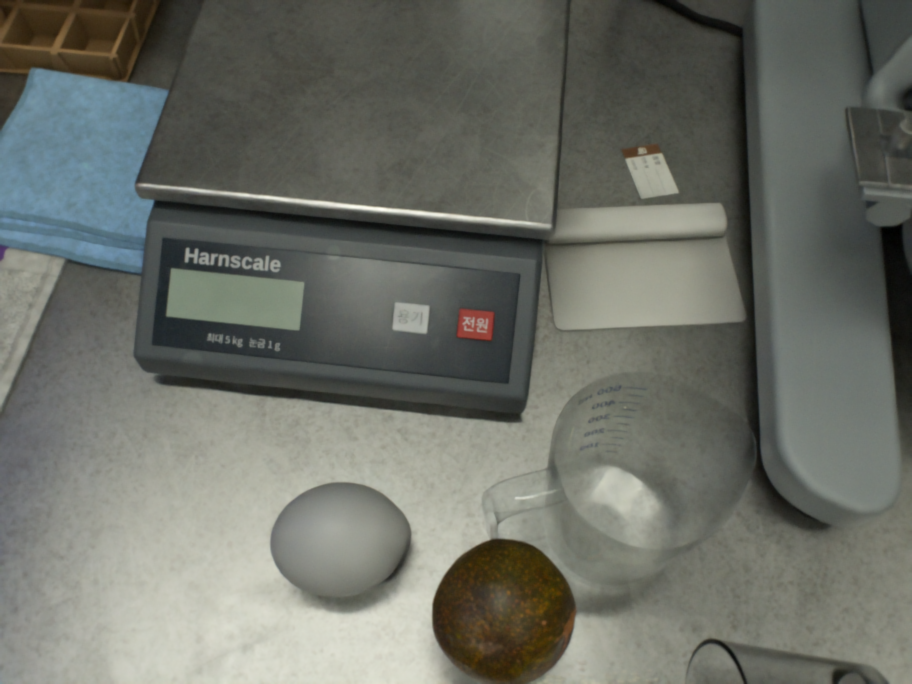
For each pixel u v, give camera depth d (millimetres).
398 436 547
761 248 575
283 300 526
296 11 595
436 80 564
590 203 639
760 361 546
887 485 482
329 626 490
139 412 553
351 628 489
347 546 451
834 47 652
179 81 561
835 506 482
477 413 555
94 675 475
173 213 534
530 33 587
